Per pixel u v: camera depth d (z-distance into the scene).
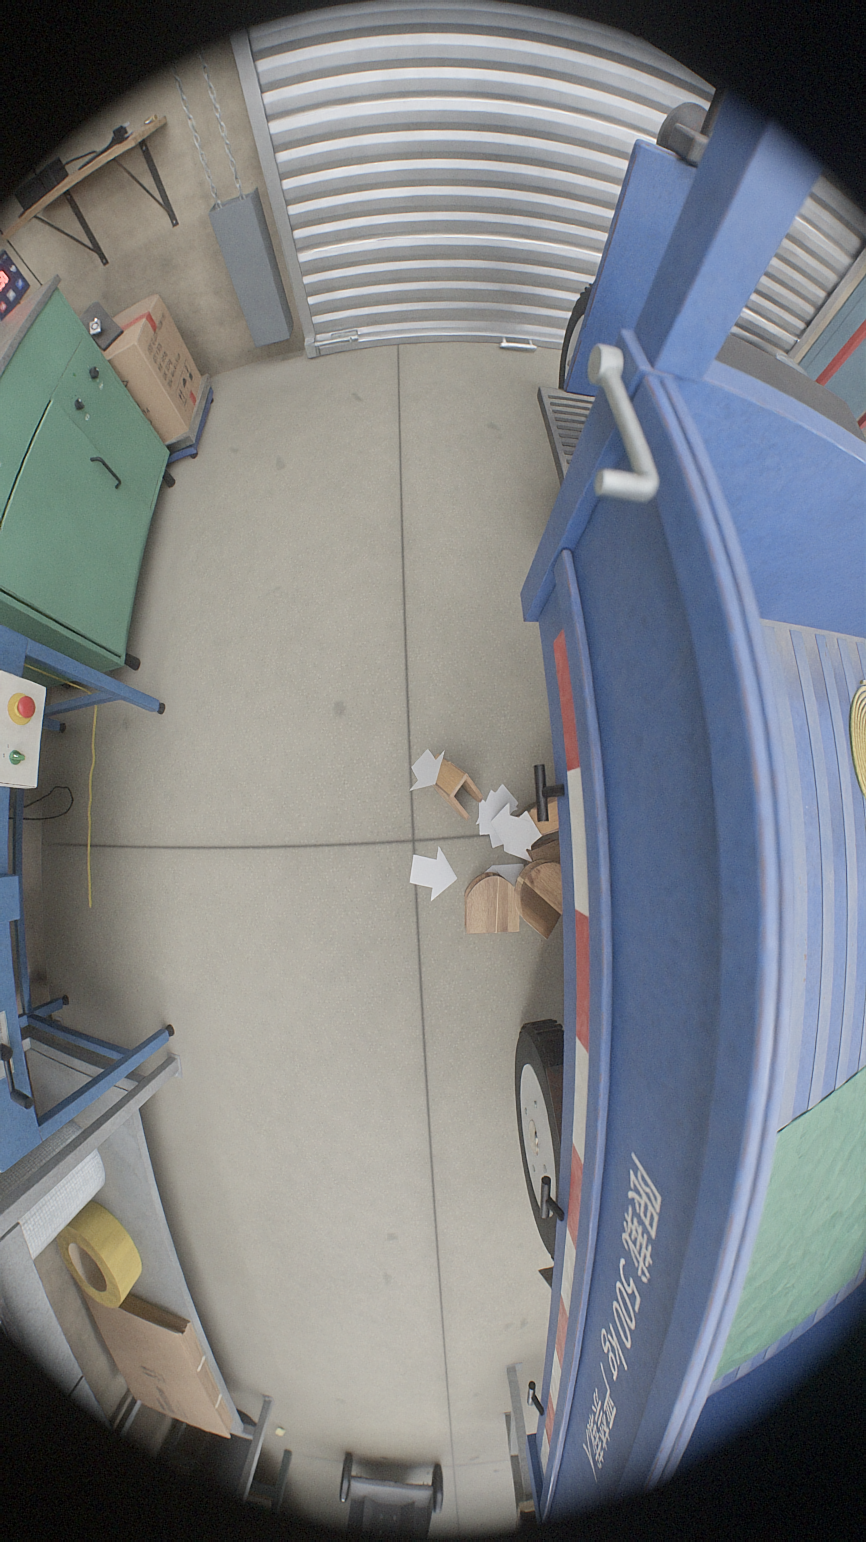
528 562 1.043
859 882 0.358
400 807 0.956
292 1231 0.786
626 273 0.450
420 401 1.136
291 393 1.156
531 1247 0.778
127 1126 0.680
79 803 0.956
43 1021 0.691
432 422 1.120
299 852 0.942
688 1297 0.094
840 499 0.182
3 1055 0.334
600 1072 0.244
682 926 0.174
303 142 0.483
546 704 0.988
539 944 0.911
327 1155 0.830
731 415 0.156
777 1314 0.244
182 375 0.927
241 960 0.904
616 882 0.258
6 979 0.389
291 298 0.979
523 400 1.140
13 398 0.385
